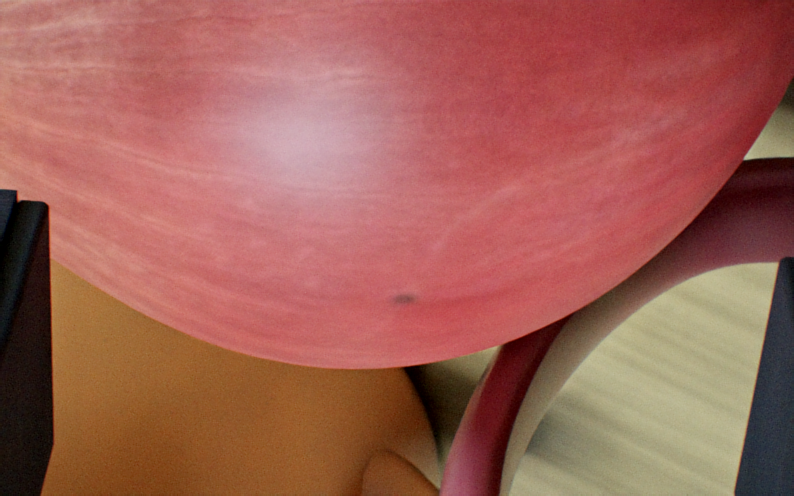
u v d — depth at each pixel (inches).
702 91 6.79
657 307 10.53
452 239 6.62
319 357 7.22
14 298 5.07
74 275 11.17
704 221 8.45
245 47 6.27
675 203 7.07
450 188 6.49
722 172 7.24
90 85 6.49
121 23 6.37
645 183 6.84
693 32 6.65
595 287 7.23
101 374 10.74
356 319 6.89
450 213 6.55
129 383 10.74
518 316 7.11
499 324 7.12
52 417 5.75
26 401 5.28
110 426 10.58
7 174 6.88
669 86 6.66
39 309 5.38
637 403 11.12
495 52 6.31
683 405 10.96
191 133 6.43
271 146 6.39
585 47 6.42
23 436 5.27
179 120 6.42
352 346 7.08
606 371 11.06
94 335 10.88
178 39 6.32
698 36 6.67
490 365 7.88
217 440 10.75
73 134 6.61
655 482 11.52
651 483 11.54
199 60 6.32
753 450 5.59
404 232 6.57
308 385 11.16
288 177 6.44
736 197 8.45
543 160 6.54
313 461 11.07
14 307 5.05
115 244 6.89
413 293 6.78
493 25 6.28
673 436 11.17
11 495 5.15
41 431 5.57
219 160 6.45
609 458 11.56
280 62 6.27
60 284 11.13
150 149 6.51
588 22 6.40
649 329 10.67
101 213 6.78
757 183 8.45
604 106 6.54
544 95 6.43
